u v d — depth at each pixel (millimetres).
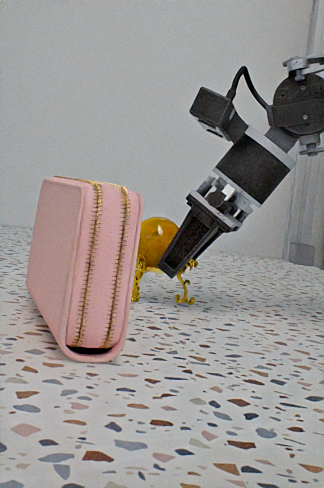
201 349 486
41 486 245
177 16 1367
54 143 1329
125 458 278
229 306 691
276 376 439
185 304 668
